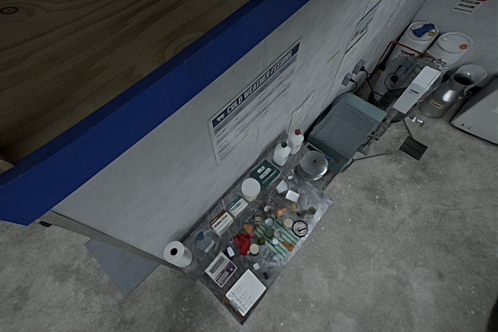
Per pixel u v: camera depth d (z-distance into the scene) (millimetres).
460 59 4070
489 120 3689
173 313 2916
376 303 2979
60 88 752
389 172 3696
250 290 2219
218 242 1887
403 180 3643
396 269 3137
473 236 3327
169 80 805
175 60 807
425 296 3025
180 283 3046
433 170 3714
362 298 2997
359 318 2914
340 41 1990
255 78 1277
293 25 1261
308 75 1888
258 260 2327
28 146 668
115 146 799
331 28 1679
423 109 4109
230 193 2054
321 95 2574
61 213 830
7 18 860
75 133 686
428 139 3939
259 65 1231
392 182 3629
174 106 896
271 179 2046
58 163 685
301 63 1639
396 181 3636
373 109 2995
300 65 1646
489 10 3637
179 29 869
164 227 1519
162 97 826
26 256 3189
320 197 2594
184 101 921
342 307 2955
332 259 3174
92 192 876
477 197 3548
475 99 3832
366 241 3273
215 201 1978
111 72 782
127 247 1306
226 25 880
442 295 3037
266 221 2476
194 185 1484
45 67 784
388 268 3140
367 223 3373
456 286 3082
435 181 3641
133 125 803
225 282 2234
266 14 998
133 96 743
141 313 2918
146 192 1133
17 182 639
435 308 2981
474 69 4000
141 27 870
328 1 1406
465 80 3737
